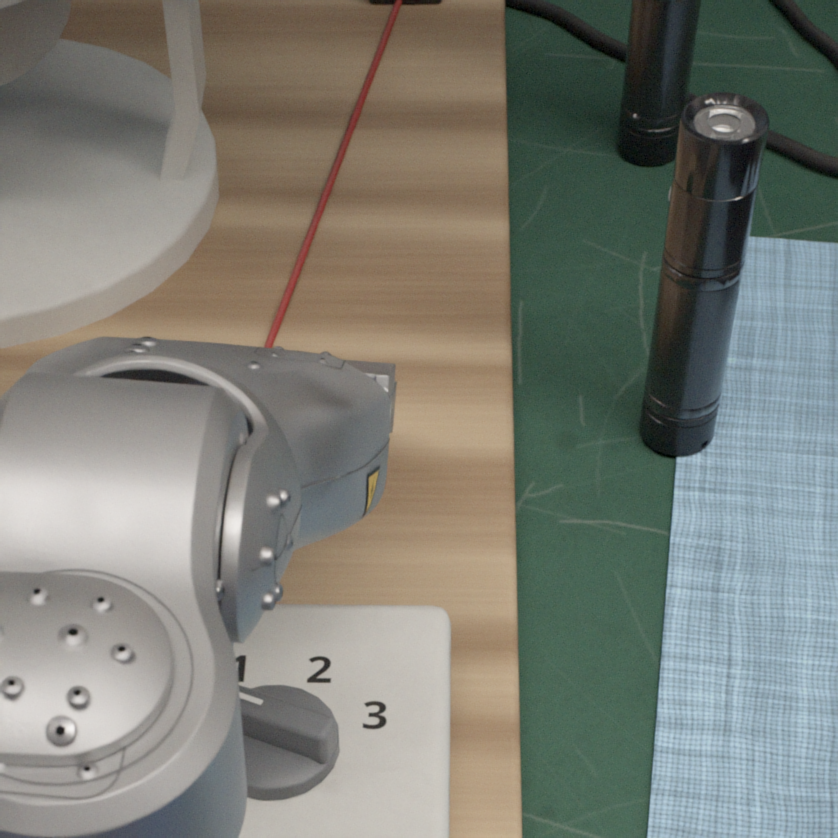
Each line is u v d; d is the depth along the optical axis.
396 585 0.533
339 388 0.400
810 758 0.514
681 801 0.506
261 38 0.708
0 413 0.315
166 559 0.305
